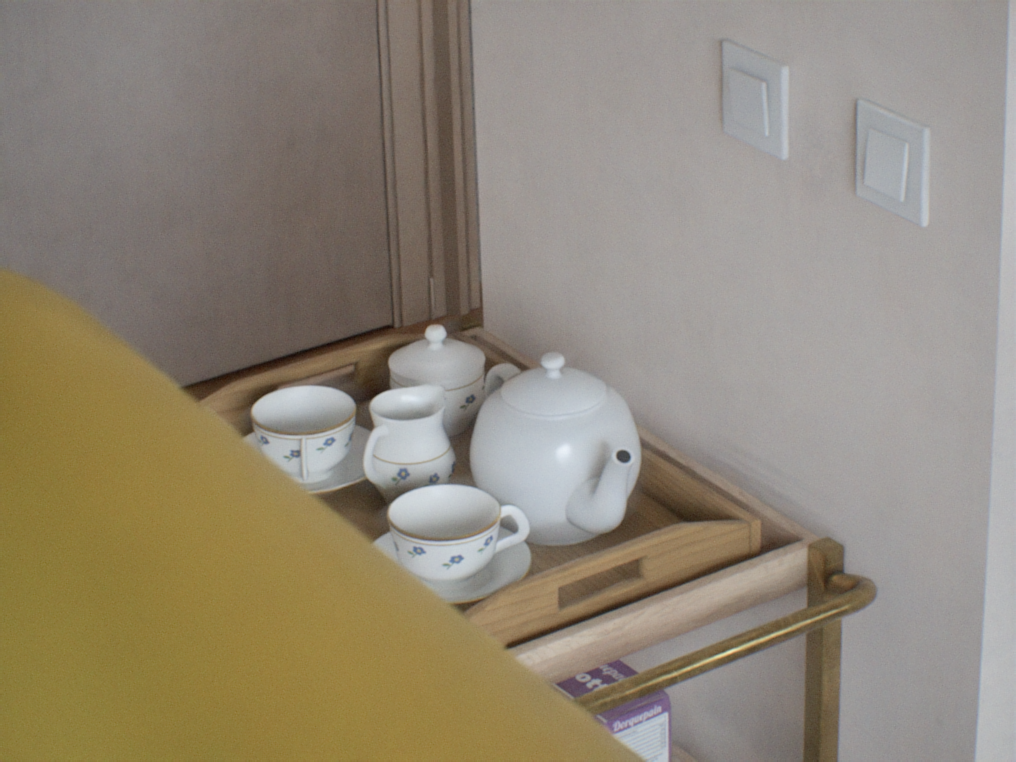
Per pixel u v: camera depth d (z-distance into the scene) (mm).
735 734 2586
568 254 2612
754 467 2446
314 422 2497
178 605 388
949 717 2298
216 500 408
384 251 4500
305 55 4291
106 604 379
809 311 2318
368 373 2595
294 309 4443
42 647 370
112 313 4262
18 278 423
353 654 412
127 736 372
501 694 448
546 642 2184
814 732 2363
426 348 2524
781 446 2403
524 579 2199
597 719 2438
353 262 4474
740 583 2275
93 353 409
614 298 2565
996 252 2096
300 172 4360
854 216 2233
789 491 2410
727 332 2427
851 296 2264
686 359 2492
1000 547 2207
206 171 4267
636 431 2354
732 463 2473
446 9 4376
